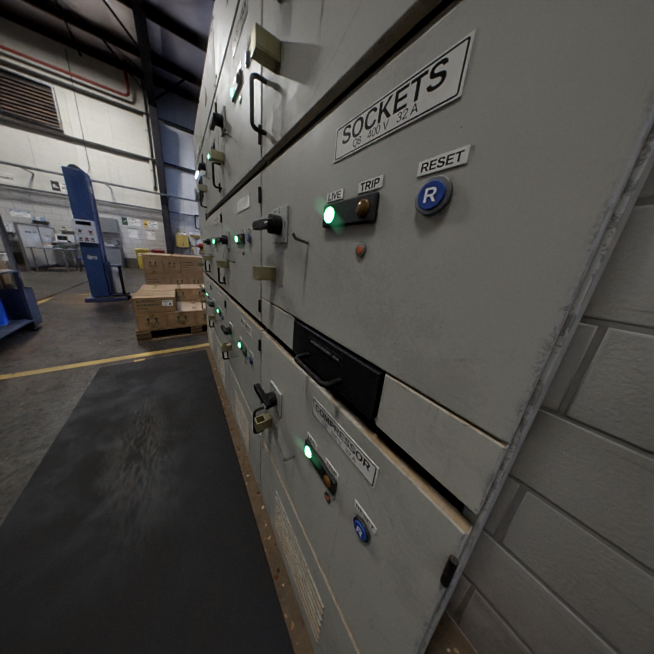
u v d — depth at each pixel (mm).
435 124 182
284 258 463
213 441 1188
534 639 490
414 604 249
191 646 573
